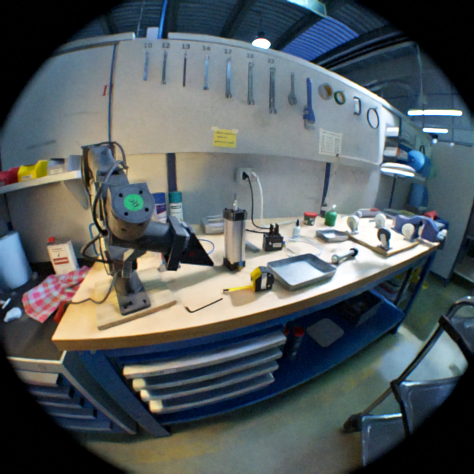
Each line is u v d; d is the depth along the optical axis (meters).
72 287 0.618
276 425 0.725
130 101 0.678
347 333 1.099
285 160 1.101
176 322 0.387
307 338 1.092
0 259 0.459
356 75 7.004
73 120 0.635
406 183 1.680
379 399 0.482
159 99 0.721
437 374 0.761
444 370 0.762
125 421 0.536
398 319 1.147
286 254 0.696
